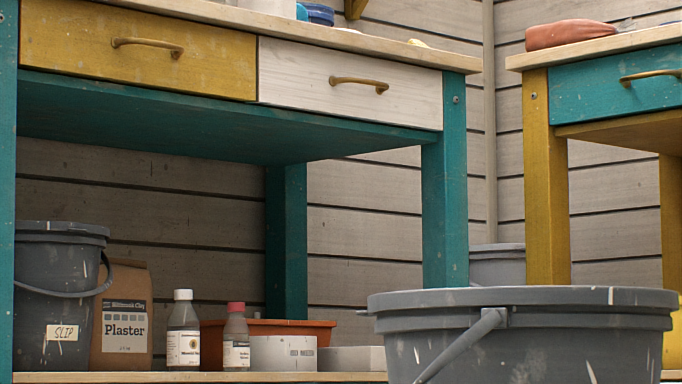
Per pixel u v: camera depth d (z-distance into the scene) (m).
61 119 2.947
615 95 3.254
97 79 2.707
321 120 3.032
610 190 3.968
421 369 1.369
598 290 1.323
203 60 2.814
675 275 3.713
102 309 2.998
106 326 3.000
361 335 3.828
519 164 4.186
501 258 3.796
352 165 3.861
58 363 2.697
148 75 2.724
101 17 2.666
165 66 2.752
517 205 4.179
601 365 1.336
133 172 3.394
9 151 2.515
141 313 3.058
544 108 3.385
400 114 3.160
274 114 2.948
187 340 2.855
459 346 1.316
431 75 3.236
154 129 3.069
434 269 3.238
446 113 3.257
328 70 3.030
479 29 4.247
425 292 1.349
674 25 3.128
